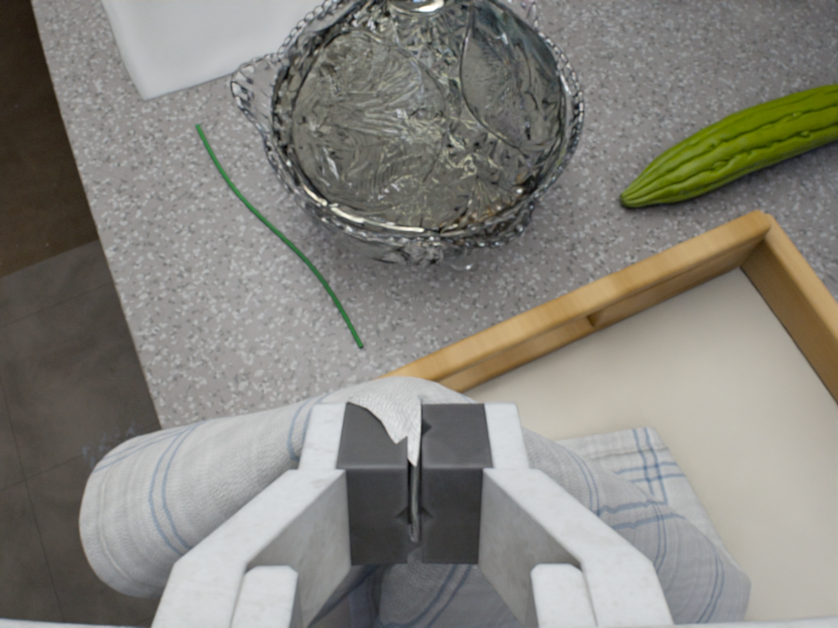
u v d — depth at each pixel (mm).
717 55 474
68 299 1375
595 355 355
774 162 416
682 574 241
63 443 1261
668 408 345
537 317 315
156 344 385
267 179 429
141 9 484
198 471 148
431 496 98
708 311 366
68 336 1344
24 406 1287
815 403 347
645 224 420
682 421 342
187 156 435
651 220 421
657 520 222
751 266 366
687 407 345
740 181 433
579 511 87
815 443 339
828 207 427
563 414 343
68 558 1182
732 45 478
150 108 449
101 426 1275
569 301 319
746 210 425
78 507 1217
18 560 1178
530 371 351
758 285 367
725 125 409
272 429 133
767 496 328
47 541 1192
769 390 349
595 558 80
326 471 94
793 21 489
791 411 345
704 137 408
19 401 1291
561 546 83
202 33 474
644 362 354
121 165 432
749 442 339
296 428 123
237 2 485
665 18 487
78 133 441
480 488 97
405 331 390
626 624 73
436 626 153
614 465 328
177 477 154
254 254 408
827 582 313
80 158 433
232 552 80
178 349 384
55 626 63
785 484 331
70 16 481
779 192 431
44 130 1537
